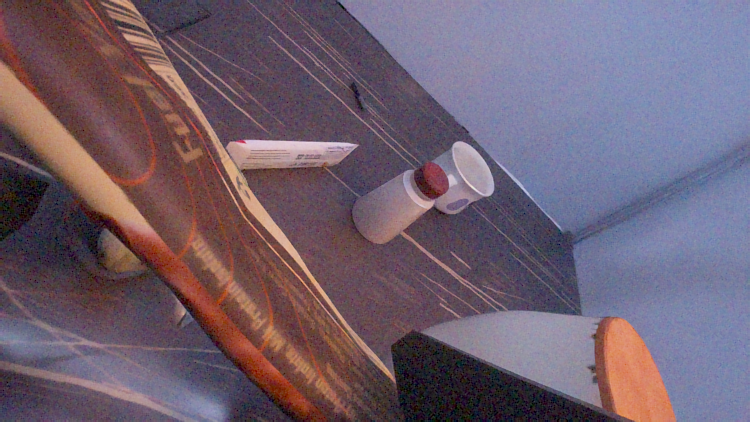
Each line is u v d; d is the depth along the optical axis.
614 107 0.694
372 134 0.512
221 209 0.060
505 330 0.181
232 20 0.406
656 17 0.571
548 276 0.718
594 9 0.581
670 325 0.608
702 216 0.695
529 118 0.728
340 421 0.065
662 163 0.755
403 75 0.674
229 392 0.231
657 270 0.699
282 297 0.065
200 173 0.058
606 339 0.153
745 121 0.663
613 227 0.861
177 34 0.337
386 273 0.404
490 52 0.650
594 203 0.851
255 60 0.406
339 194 0.409
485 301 0.518
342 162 0.438
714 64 0.608
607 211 0.859
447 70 0.682
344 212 0.402
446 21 0.625
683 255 0.677
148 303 0.220
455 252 0.523
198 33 0.358
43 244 0.195
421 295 0.428
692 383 0.516
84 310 0.194
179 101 0.065
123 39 0.060
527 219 0.777
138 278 0.222
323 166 0.404
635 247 0.773
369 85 0.568
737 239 0.609
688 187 0.750
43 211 0.202
